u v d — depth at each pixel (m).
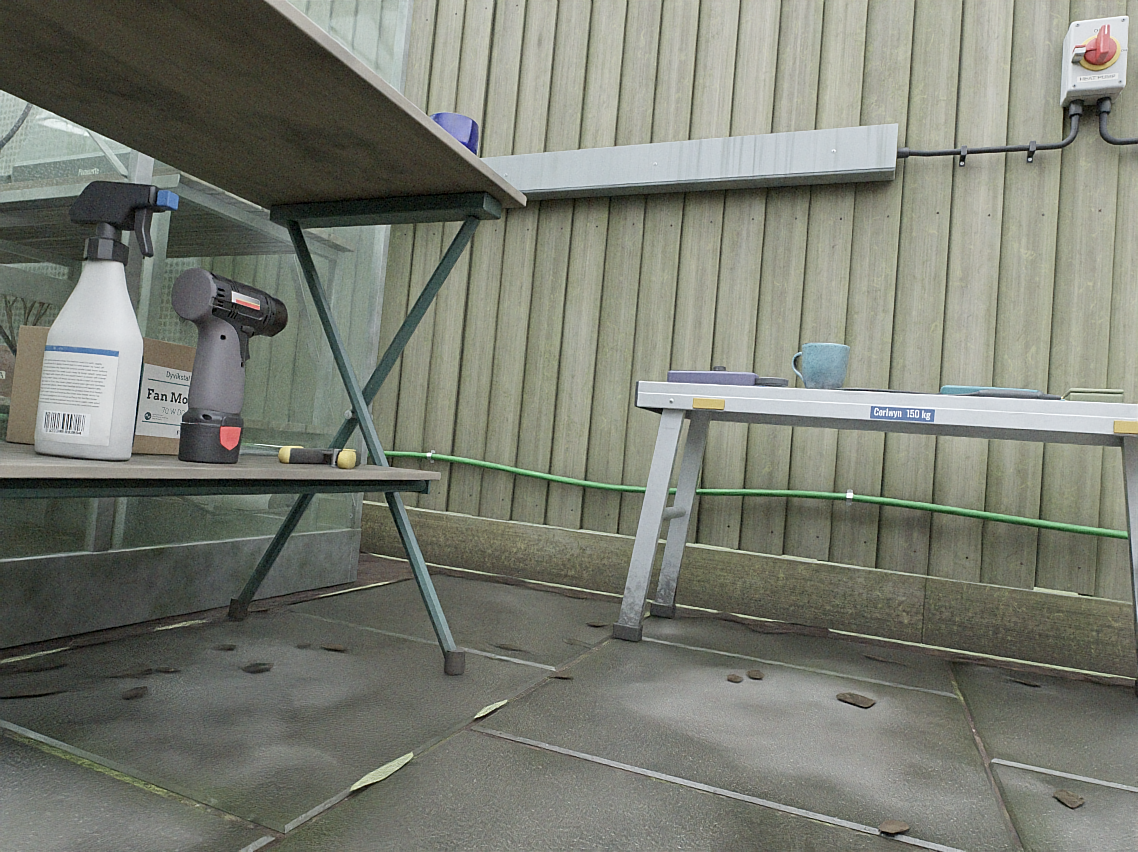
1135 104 1.523
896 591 1.624
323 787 0.720
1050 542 1.528
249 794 0.693
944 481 1.612
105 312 0.696
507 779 0.774
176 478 0.706
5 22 0.766
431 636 1.323
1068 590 1.506
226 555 1.396
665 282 1.885
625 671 1.211
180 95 0.905
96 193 0.710
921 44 1.695
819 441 1.714
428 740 0.859
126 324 0.704
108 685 0.936
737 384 1.400
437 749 0.834
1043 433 1.418
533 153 2.063
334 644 1.201
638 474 1.879
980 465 1.581
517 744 0.881
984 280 1.605
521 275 2.049
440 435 2.112
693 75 1.900
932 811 0.786
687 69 1.903
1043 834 0.752
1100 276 1.523
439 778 0.762
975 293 1.611
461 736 0.878
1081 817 0.800
